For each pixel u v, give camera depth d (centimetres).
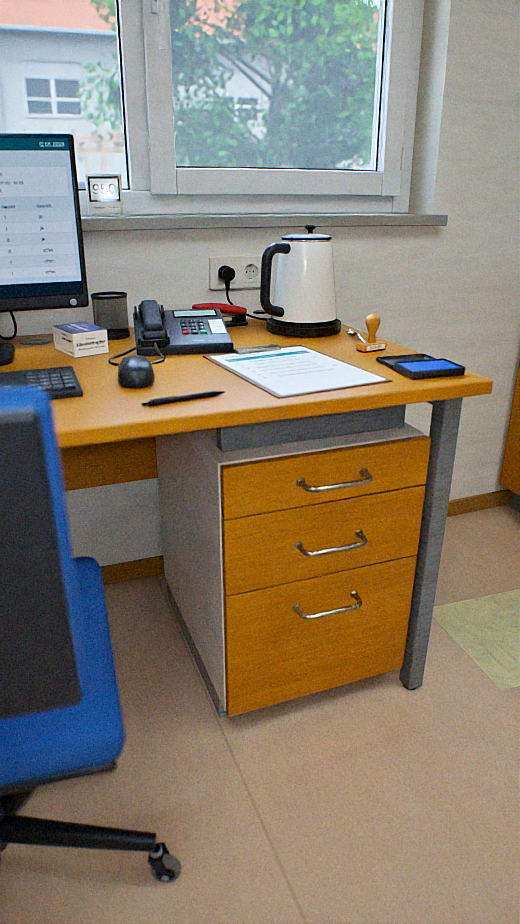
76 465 156.3
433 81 166.1
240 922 95.5
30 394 52.8
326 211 176.6
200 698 140.4
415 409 199.0
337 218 162.4
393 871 103.1
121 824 111.2
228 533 110.2
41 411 52.9
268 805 115.1
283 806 114.9
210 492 114.3
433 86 166.4
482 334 197.4
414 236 176.1
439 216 172.6
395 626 134.6
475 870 102.9
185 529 139.6
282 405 97.8
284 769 122.6
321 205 175.5
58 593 57.8
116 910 97.0
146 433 91.4
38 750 70.1
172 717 135.1
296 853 106.2
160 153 153.4
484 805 114.5
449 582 182.7
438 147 168.6
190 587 143.6
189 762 124.1
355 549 122.2
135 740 129.2
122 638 159.6
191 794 117.2
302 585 120.8
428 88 168.5
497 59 164.9
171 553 160.1
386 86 167.8
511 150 176.7
